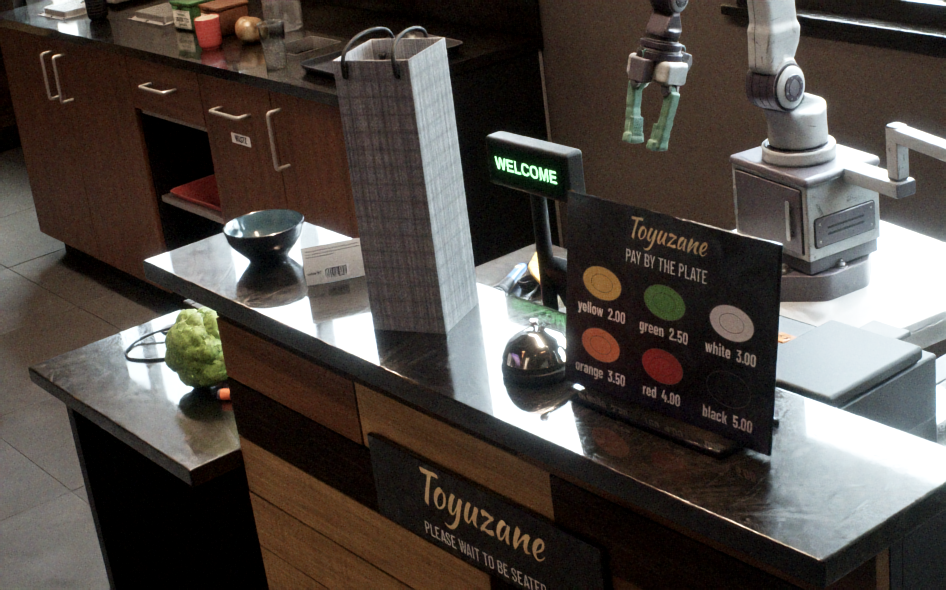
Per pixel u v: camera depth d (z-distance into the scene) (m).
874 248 2.774
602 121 4.191
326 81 4.091
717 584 1.724
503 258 2.805
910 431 1.970
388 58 2.019
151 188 5.011
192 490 3.209
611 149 4.198
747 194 2.793
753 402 1.630
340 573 2.428
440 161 1.983
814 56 3.559
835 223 2.704
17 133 7.410
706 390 1.678
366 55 2.010
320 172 4.163
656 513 1.614
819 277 2.715
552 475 1.906
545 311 2.048
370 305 2.048
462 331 2.021
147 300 5.399
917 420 1.975
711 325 1.657
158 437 2.640
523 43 4.228
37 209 5.831
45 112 5.487
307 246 2.373
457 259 2.038
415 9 4.643
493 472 2.010
